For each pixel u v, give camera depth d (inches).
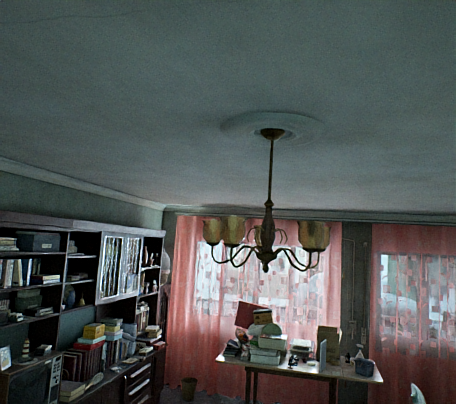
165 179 128.82
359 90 48.85
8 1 34.35
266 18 34.62
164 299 207.73
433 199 138.03
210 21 35.61
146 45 40.71
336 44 38.28
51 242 116.64
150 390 172.89
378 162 86.92
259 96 52.76
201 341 202.68
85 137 80.14
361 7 32.25
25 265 107.46
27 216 104.06
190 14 34.70
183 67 45.34
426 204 152.44
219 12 34.14
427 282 188.71
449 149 73.04
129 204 183.69
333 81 46.70
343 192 134.26
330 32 36.24
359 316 192.96
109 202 166.16
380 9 32.37
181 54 42.22
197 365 202.06
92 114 64.79
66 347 140.70
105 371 146.34
